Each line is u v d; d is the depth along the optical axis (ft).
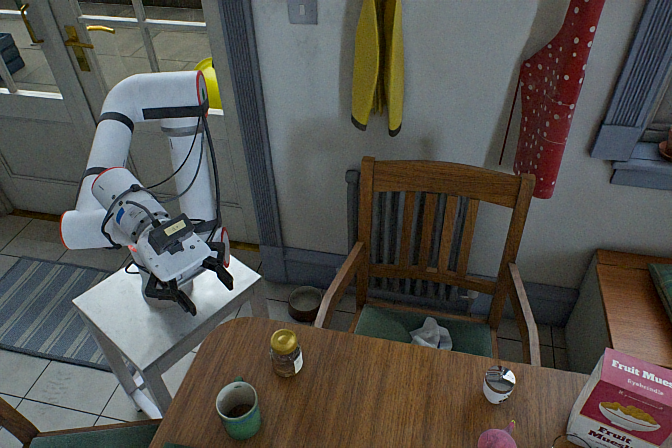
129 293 5.006
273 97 5.760
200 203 4.410
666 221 5.668
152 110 4.033
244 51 5.384
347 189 5.898
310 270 7.483
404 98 5.403
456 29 4.812
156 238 2.659
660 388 2.844
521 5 4.547
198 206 4.413
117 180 3.047
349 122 5.751
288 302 7.290
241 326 4.161
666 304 5.278
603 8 4.415
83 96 7.117
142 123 7.251
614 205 5.683
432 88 5.257
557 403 3.595
